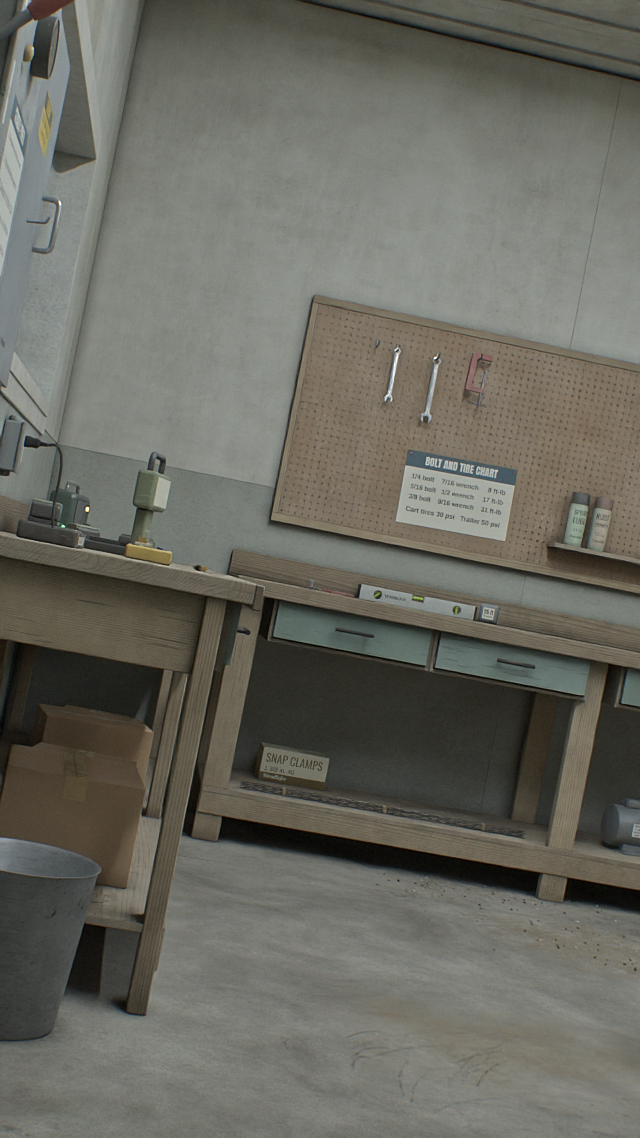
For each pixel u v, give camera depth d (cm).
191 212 578.3
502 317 591.4
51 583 310.8
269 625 522.1
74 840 337.8
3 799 334.9
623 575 594.8
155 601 313.1
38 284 484.5
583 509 583.8
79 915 286.5
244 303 580.8
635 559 583.9
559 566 594.9
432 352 585.9
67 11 353.4
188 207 578.2
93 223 538.5
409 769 589.6
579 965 439.0
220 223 579.5
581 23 553.7
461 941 440.3
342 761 586.8
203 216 578.8
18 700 558.4
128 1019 307.2
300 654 584.6
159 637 313.3
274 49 580.9
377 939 421.9
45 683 574.6
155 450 577.9
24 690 558.6
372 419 583.7
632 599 598.2
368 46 584.7
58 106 268.5
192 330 578.9
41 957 280.7
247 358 581.2
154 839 405.2
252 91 580.2
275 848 531.5
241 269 580.6
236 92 579.6
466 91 588.9
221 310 580.0
